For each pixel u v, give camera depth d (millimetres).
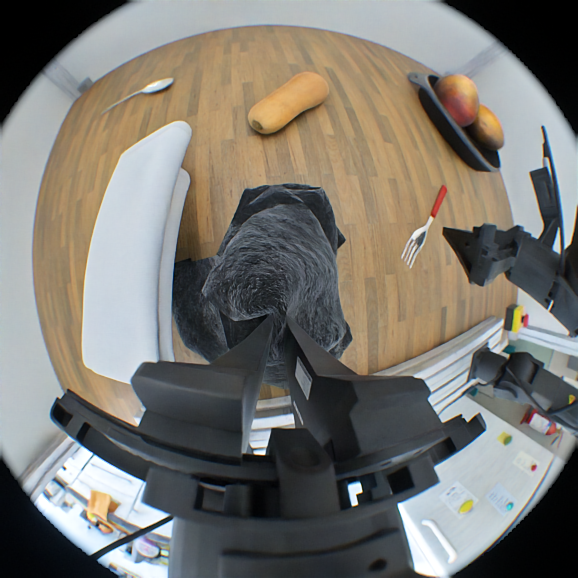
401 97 201
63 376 183
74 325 183
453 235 155
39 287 159
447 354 223
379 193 217
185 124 116
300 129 196
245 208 173
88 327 95
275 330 101
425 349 252
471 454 305
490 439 300
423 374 210
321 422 52
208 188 194
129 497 292
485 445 294
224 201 198
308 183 206
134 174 111
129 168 115
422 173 221
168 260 122
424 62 176
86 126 133
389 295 232
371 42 168
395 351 243
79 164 150
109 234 105
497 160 190
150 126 167
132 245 92
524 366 111
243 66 167
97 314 97
